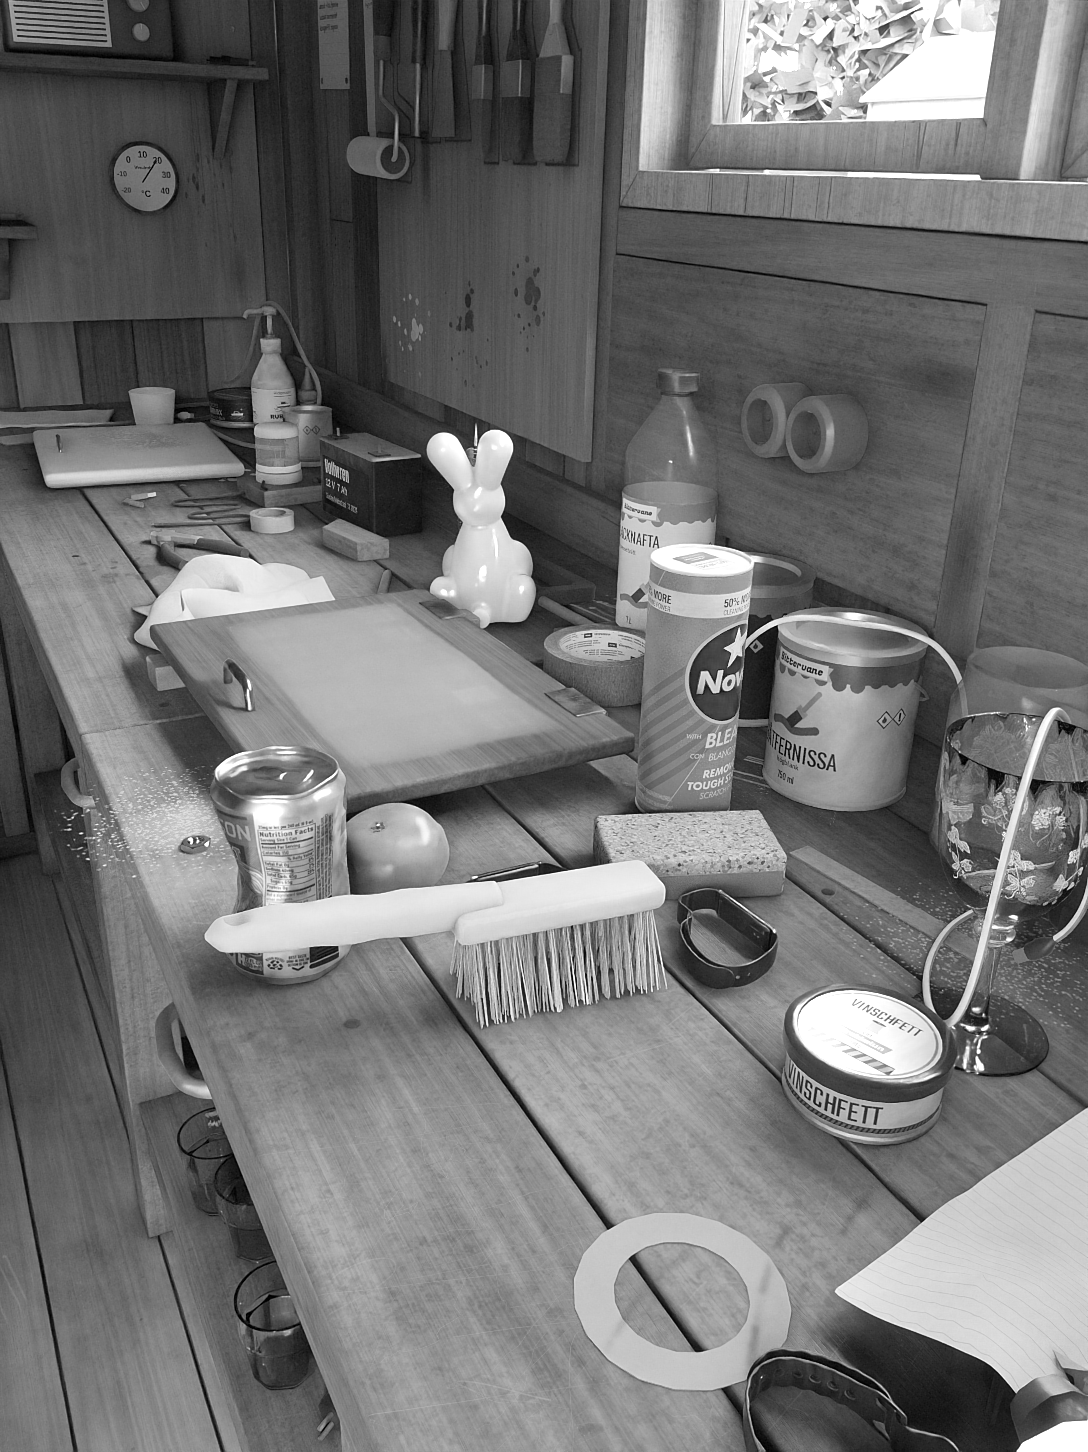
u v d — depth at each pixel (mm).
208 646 1041
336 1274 503
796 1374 458
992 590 937
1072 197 822
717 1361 471
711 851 766
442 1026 650
